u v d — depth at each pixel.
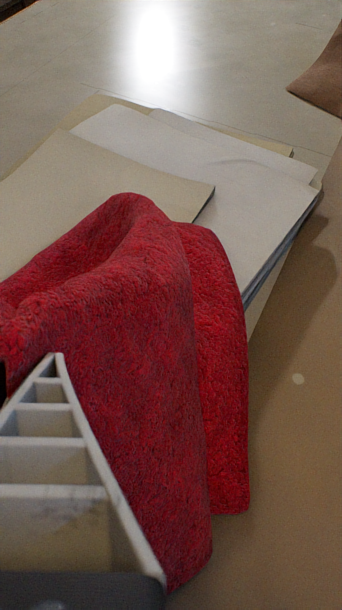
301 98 0.408
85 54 0.444
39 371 0.107
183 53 0.450
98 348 0.138
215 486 0.207
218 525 0.203
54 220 0.280
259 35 0.476
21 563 0.067
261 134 0.375
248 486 0.208
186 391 0.174
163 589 0.051
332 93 0.398
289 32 0.481
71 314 0.129
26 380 0.102
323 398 0.239
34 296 0.122
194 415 0.179
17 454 0.076
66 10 0.500
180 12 0.503
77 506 0.064
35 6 0.504
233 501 0.204
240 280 0.257
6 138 0.364
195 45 0.460
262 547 0.198
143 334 0.153
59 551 0.067
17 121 0.377
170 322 0.164
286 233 0.281
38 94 0.402
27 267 0.241
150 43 0.460
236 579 0.191
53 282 0.236
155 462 0.159
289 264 0.292
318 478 0.215
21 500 0.063
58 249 0.244
